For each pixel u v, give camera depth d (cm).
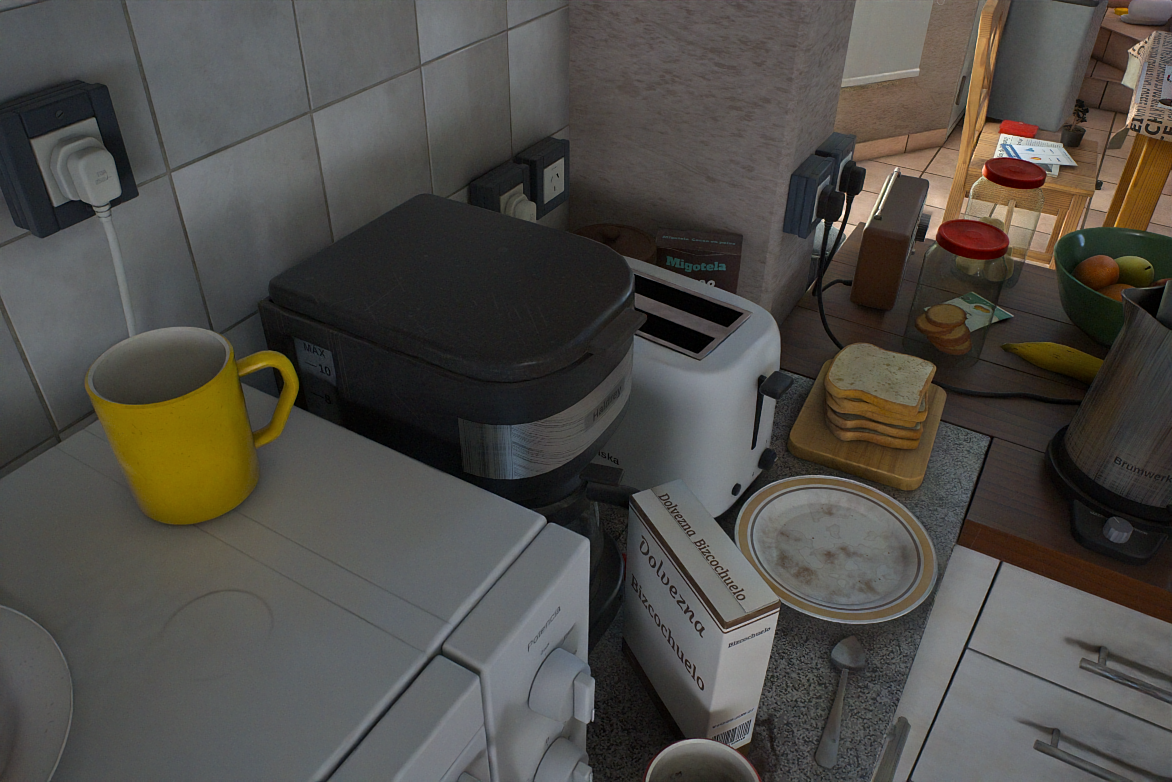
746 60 100.0
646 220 118.1
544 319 60.2
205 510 53.9
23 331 61.2
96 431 61.6
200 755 42.4
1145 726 97.5
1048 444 99.7
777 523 91.4
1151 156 241.1
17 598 49.8
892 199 127.0
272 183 76.6
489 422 59.4
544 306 61.5
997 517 93.5
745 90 101.9
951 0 373.9
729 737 68.1
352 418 66.7
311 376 72.2
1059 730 103.9
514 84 103.1
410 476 58.3
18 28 54.7
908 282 132.5
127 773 41.6
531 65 104.8
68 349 64.7
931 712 113.6
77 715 44.0
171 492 52.4
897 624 82.3
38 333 62.2
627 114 111.4
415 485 57.6
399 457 59.8
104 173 55.9
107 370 52.6
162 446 50.2
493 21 96.0
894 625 82.2
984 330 122.2
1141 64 295.8
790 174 105.5
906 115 398.9
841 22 104.2
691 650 64.9
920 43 374.5
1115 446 88.9
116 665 46.4
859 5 351.7
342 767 42.3
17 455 63.7
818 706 75.4
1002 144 298.3
